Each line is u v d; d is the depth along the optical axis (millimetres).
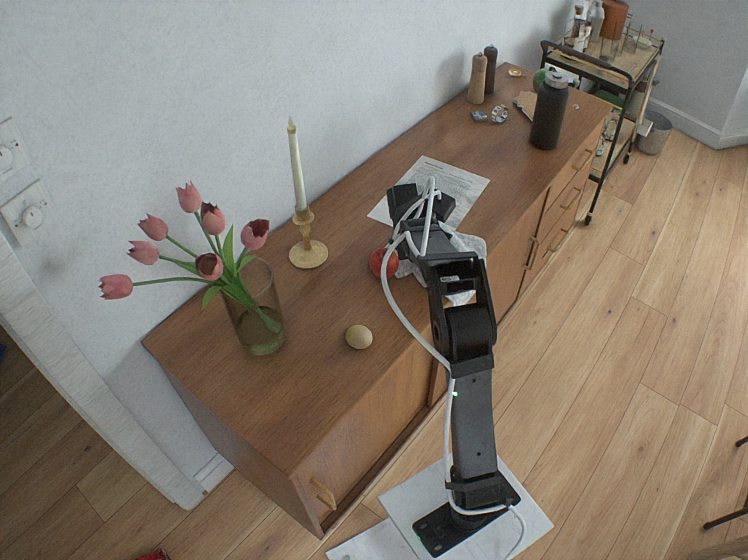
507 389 1873
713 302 2115
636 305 2116
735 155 2920
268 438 926
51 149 706
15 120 629
